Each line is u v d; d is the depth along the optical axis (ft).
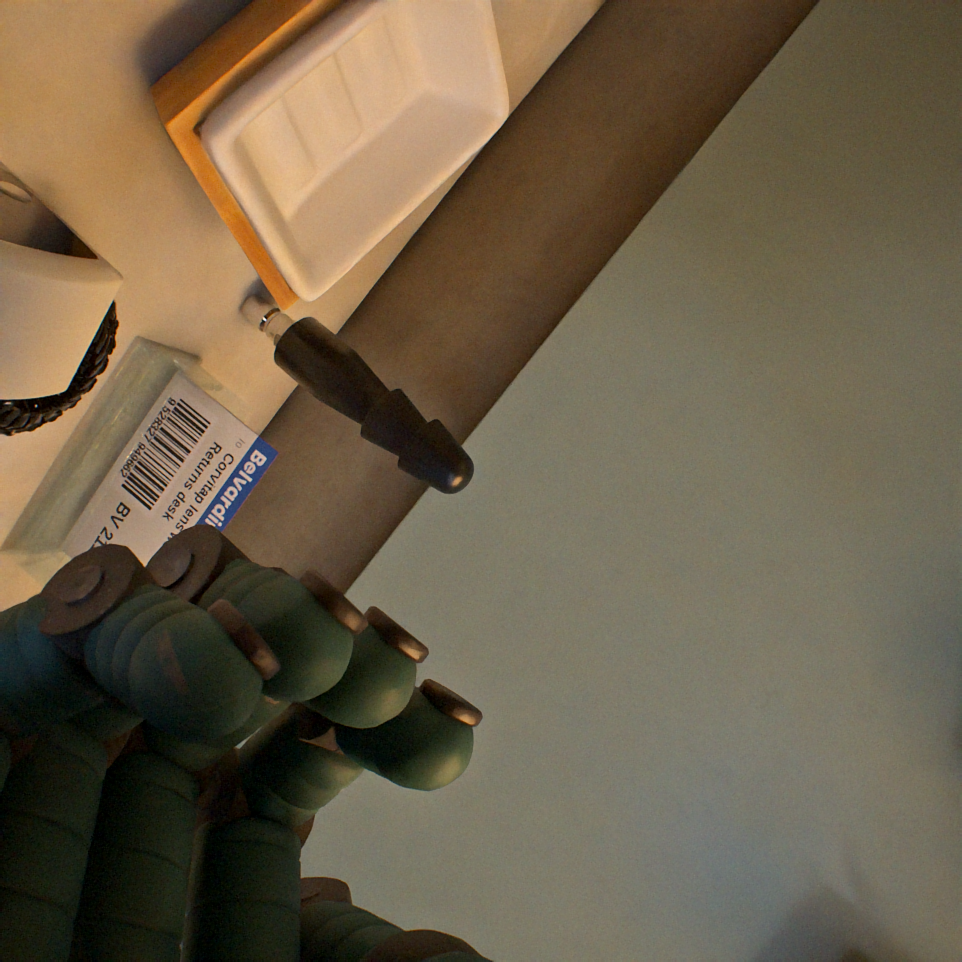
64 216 0.862
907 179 1.290
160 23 0.789
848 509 1.285
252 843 0.394
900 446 1.273
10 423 0.811
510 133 1.517
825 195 1.318
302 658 0.286
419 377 1.526
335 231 1.008
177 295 1.111
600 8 1.494
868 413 1.286
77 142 0.810
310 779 0.400
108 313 0.832
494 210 1.514
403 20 0.944
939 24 1.288
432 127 1.039
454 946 0.362
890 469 1.274
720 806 1.300
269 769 0.402
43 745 0.312
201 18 0.825
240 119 0.764
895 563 1.264
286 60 0.780
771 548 1.308
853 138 1.313
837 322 1.304
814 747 1.274
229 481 1.193
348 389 1.181
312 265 0.998
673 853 1.311
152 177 0.930
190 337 1.198
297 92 0.901
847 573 1.280
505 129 1.519
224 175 0.799
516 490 1.402
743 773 1.296
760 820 1.285
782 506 1.308
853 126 1.313
